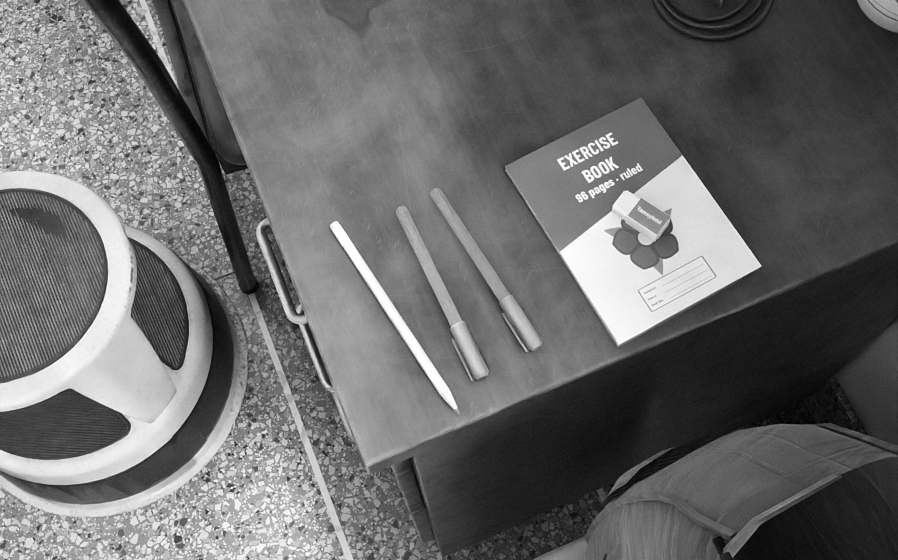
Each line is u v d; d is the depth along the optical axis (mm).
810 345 1092
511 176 793
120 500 1446
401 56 841
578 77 832
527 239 781
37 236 1224
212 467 1486
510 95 827
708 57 838
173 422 1369
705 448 693
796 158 803
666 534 628
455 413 732
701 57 838
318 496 1469
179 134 1162
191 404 1390
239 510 1463
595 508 1459
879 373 1287
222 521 1457
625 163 795
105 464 1336
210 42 848
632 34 847
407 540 1445
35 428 1342
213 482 1478
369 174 802
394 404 735
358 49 844
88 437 1338
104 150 1676
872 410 1343
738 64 835
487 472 989
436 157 807
